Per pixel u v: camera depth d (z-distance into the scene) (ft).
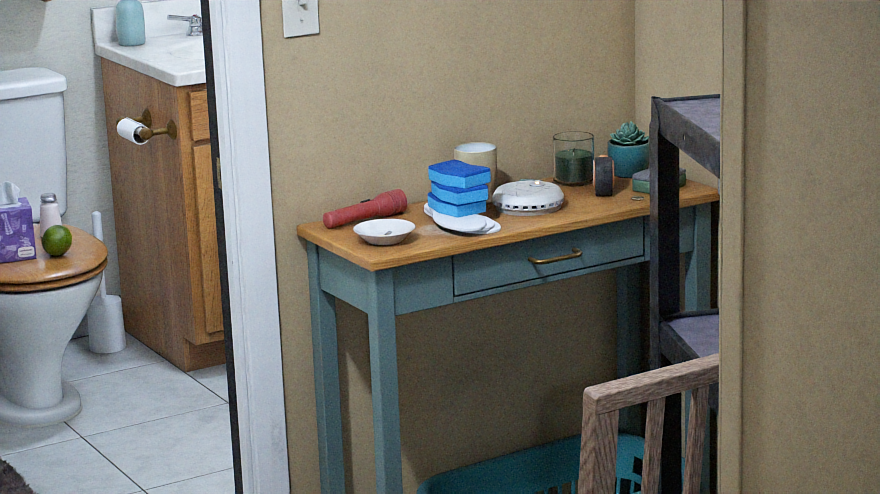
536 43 12.209
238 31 11.090
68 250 15.524
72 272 15.044
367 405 12.182
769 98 4.956
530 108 12.299
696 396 7.301
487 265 11.315
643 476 7.330
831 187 4.811
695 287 12.160
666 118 10.424
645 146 12.317
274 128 11.401
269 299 11.589
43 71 16.738
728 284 5.220
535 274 11.508
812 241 4.909
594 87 12.516
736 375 5.261
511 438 12.825
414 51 11.768
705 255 12.132
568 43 12.333
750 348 5.208
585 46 12.406
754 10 4.946
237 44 11.106
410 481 12.486
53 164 16.675
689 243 12.069
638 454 12.853
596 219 11.568
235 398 11.902
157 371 16.932
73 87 17.309
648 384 7.115
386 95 11.738
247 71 11.174
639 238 11.848
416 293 11.115
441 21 11.817
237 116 11.213
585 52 12.417
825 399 4.975
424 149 11.964
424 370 12.343
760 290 5.127
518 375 12.735
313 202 11.649
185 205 16.202
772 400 5.165
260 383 11.697
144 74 16.476
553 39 12.268
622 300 12.889
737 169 5.099
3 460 14.900
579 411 13.068
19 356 15.599
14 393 15.896
